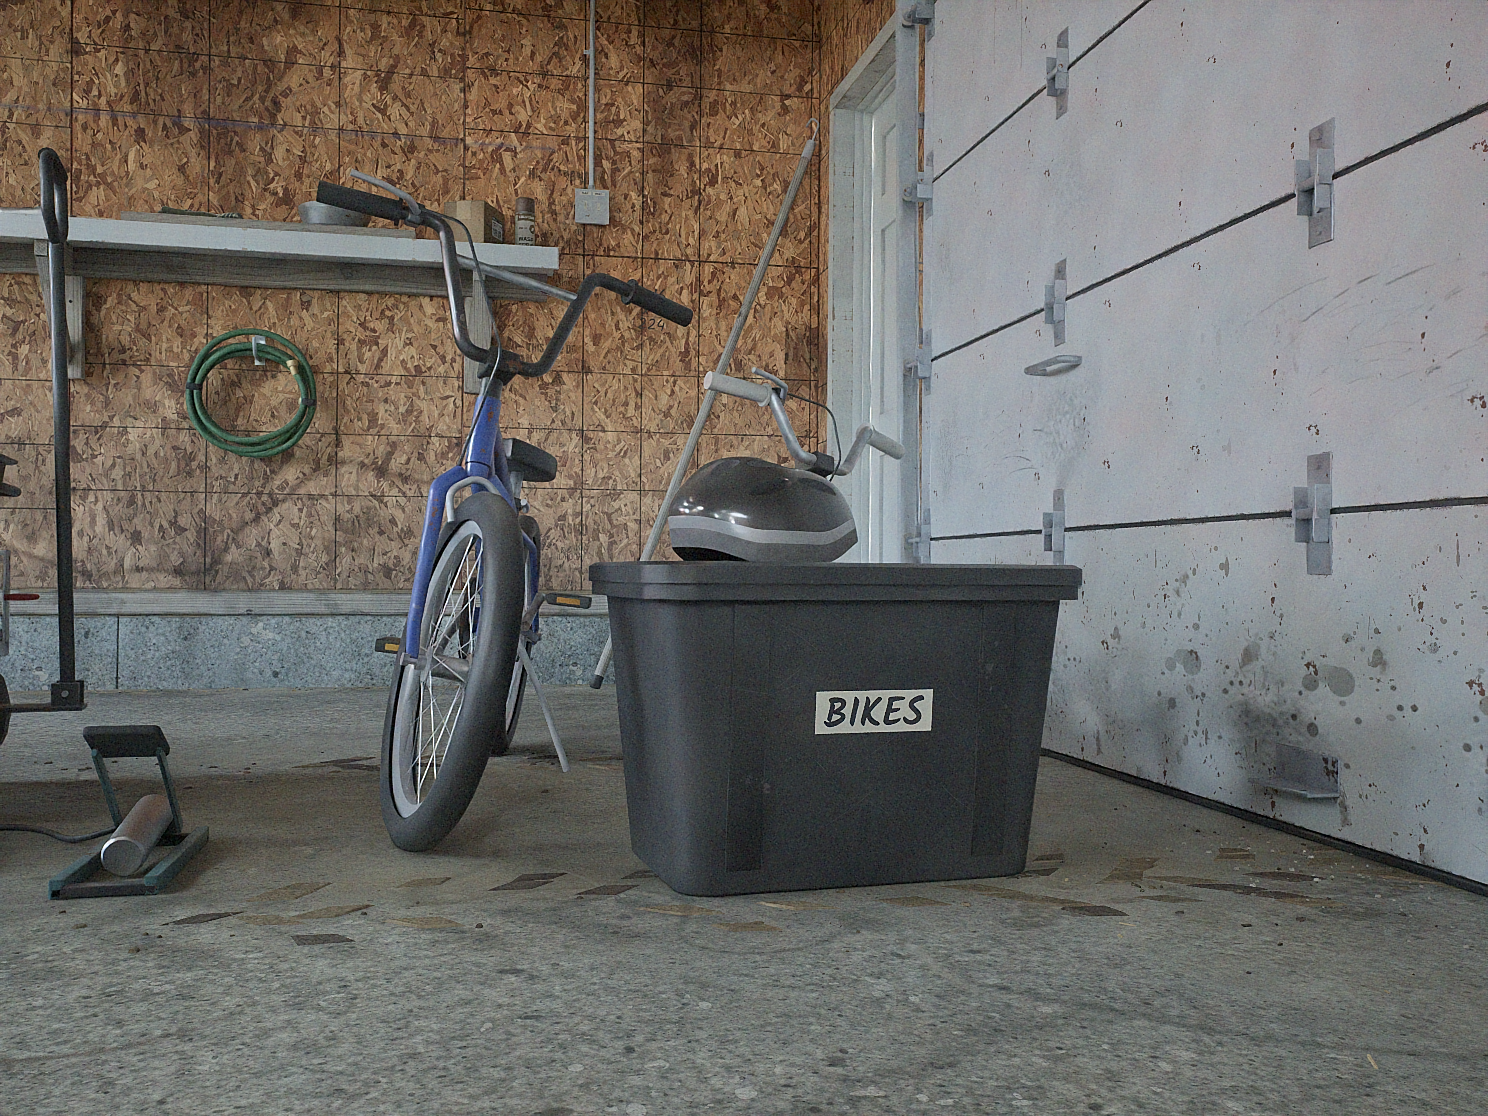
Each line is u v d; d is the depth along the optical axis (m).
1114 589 2.415
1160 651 2.254
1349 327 1.785
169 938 1.331
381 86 4.378
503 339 4.448
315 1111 0.908
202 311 4.256
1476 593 1.558
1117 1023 1.097
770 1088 0.951
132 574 4.203
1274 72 1.960
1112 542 2.424
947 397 3.265
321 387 4.327
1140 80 2.347
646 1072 0.980
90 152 4.195
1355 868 1.695
